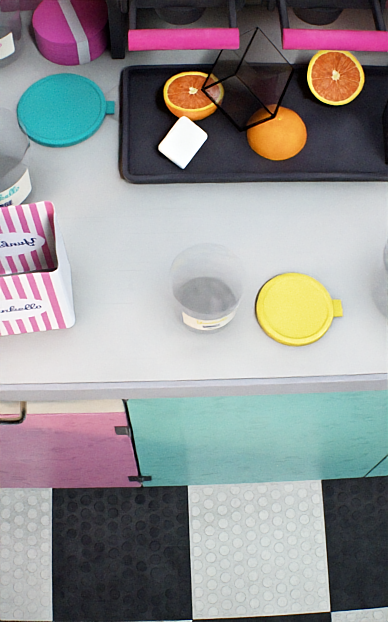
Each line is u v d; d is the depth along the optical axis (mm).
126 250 975
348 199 1011
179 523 1723
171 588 1666
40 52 1097
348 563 1692
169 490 1752
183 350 925
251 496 1750
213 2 824
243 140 1039
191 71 1072
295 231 991
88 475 1531
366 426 1265
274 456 1432
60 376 909
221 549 1702
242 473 1560
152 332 933
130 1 791
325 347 930
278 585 1672
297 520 1730
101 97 1056
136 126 1044
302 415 1184
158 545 1703
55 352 921
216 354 924
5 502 1731
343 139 1044
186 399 1084
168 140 1002
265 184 1017
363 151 1037
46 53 1081
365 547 1707
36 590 1655
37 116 1044
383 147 1041
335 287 961
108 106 1055
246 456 1421
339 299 955
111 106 1055
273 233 989
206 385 909
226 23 1127
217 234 986
